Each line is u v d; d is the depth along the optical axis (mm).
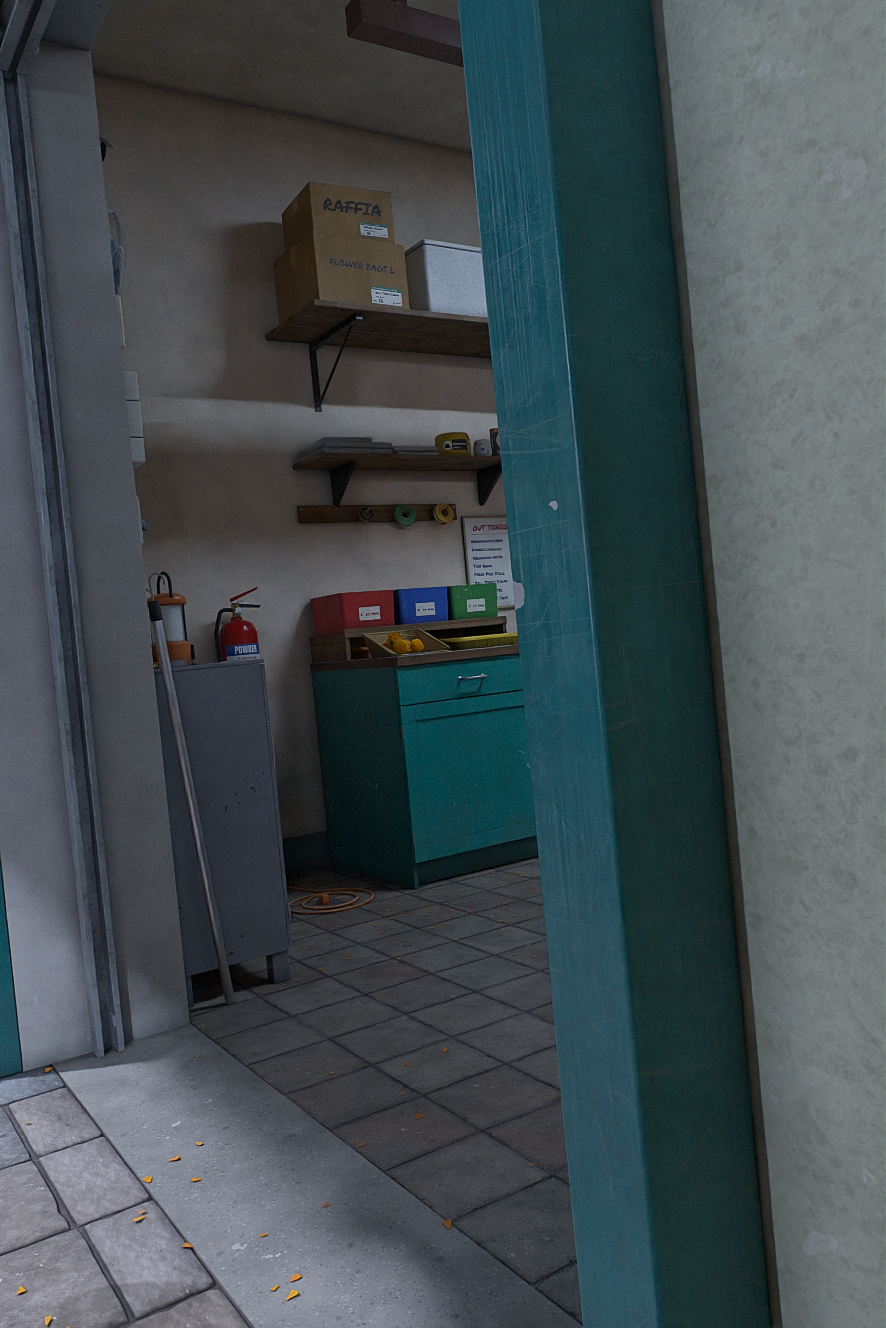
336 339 4224
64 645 2383
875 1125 458
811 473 454
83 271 2440
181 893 2627
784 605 473
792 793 479
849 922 459
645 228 495
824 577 454
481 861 3874
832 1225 482
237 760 2719
